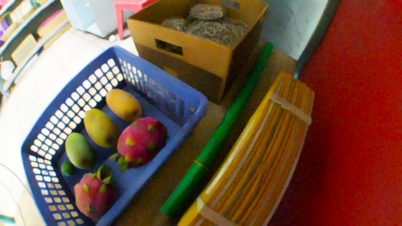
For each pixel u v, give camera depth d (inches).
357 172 3.16
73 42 38.00
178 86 11.04
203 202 5.70
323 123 8.34
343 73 7.32
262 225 4.33
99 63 13.68
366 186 2.24
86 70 12.72
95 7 25.66
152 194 12.23
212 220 4.45
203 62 12.72
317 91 11.69
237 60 13.14
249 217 4.51
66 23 42.09
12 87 28.74
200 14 17.75
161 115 16.15
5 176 13.00
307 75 16.92
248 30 11.77
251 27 12.10
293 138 6.08
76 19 33.62
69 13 33.45
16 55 25.88
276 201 4.79
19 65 29.45
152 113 16.27
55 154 12.34
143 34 13.93
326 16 11.91
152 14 16.28
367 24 3.82
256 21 12.83
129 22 13.52
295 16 19.49
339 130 5.99
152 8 15.60
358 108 4.68
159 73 11.52
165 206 10.56
